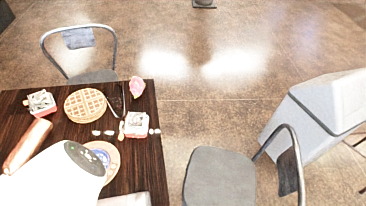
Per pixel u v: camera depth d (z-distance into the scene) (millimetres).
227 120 1888
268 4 3572
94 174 245
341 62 2564
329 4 3713
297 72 2391
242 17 3208
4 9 2663
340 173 1601
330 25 3188
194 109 1955
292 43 2793
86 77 1524
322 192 1499
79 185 227
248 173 1102
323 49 2736
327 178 1570
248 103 2037
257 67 2415
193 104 1995
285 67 2441
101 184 256
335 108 1045
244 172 1106
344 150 1738
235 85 2197
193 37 2766
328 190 1510
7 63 2251
